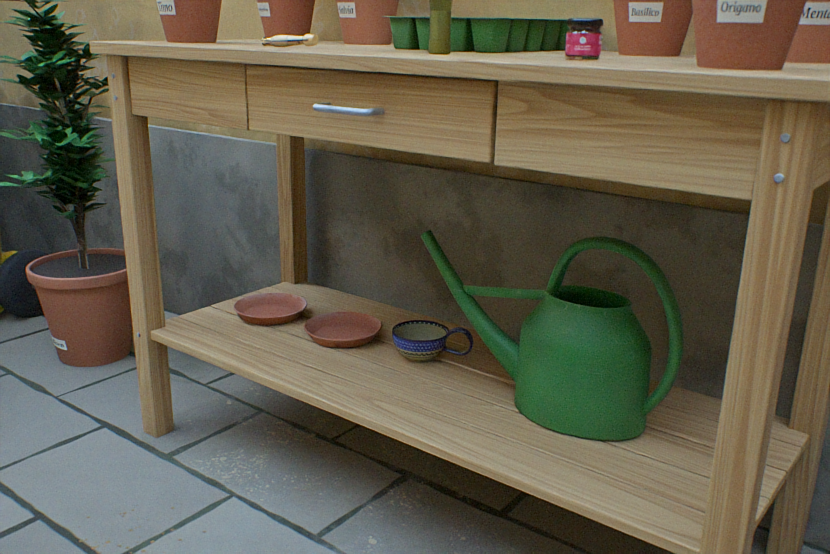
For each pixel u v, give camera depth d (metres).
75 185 1.871
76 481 1.518
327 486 1.516
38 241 2.820
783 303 0.827
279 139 1.824
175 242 2.309
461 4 1.561
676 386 1.452
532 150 0.979
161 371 1.651
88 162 1.977
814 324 1.202
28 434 1.685
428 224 1.718
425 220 1.721
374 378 1.416
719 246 1.344
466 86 1.013
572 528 1.402
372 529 1.390
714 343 1.389
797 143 0.781
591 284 1.510
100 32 2.325
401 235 1.773
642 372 1.190
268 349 1.533
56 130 1.855
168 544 1.341
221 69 1.295
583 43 1.007
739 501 0.906
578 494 1.076
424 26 1.238
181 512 1.429
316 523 1.404
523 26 1.223
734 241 1.326
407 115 1.082
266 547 1.338
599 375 1.182
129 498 1.468
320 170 1.880
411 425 1.252
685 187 0.873
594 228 1.479
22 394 1.862
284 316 1.636
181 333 1.601
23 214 2.842
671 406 1.330
